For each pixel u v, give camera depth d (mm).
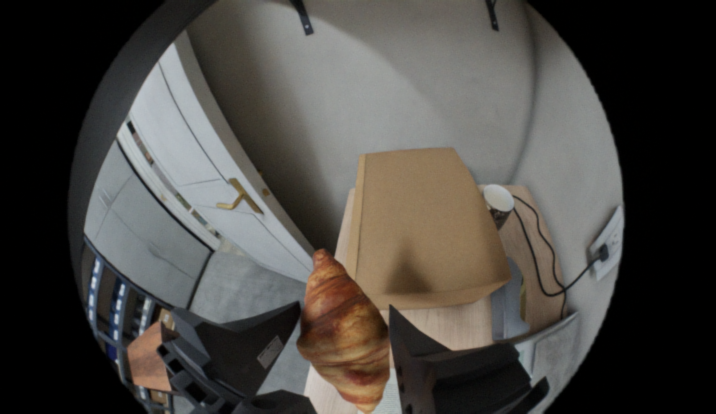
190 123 269
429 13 156
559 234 188
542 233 241
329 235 924
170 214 1362
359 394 69
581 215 105
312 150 524
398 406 152
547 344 70
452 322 228
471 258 174
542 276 188
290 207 787
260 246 864
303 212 800
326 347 77
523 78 169
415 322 251
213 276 1573
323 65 313
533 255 224
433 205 240
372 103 378
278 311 91
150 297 894
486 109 296
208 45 220
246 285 1410
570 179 137
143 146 1864
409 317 260
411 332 62
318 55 292
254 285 1394
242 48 260
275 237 646
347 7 183
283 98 392
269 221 539
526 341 109
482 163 423
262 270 1485
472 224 201
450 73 263
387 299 203
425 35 208
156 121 282
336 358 75
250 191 425
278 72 330
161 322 443
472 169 451
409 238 218
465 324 216
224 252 1779
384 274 196
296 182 651
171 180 655
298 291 1274
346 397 71
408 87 324
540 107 179
